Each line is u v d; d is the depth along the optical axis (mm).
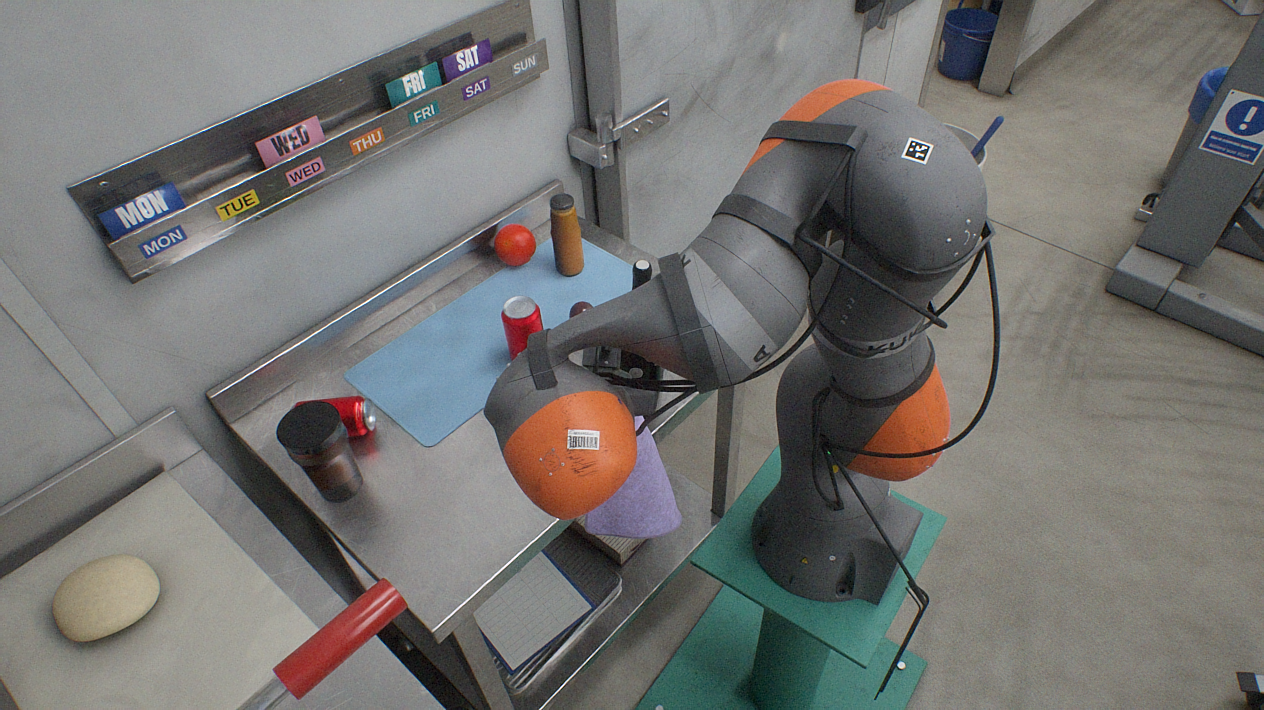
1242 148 2410
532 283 1534
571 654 1660
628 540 1769
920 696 1850
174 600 1095
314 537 1628
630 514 1231
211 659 1035
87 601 1040
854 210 704
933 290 753
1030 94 3798
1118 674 1870
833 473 1078
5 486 1103
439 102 1306
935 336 2675
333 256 1334
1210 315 2602
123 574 1067
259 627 1064
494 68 1358
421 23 1247
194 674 1021
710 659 1916
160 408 1224
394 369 1384
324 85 1171
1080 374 2537
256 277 1242
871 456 1010
